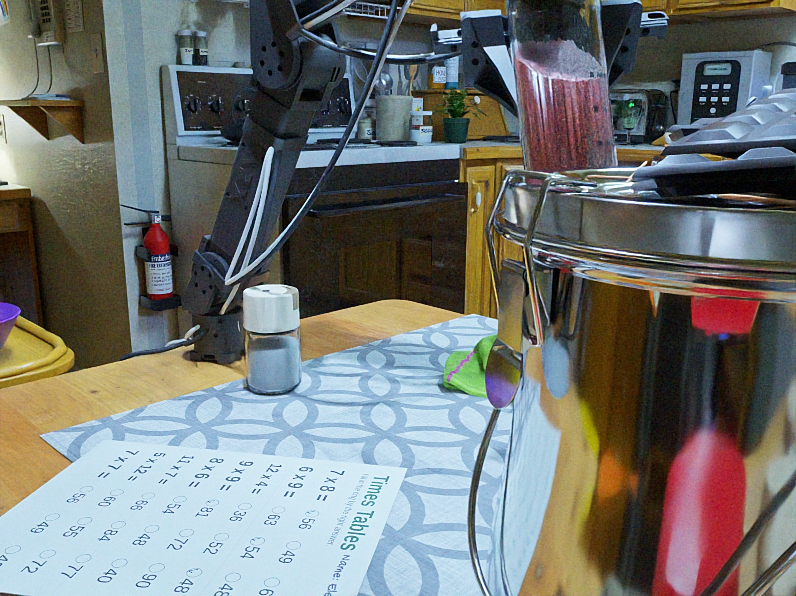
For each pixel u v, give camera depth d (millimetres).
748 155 271
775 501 285
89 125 2467
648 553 304
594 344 307
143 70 2384
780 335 271
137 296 2508
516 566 359
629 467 304
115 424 725
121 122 2365
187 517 561
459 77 3409
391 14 654
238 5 2575
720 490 289
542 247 304
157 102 2435
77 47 2432
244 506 577
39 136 2781
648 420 296
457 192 2547
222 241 855
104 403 780
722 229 259
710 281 270
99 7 2279
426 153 2463
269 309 772
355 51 699
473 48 562
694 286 275
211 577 490
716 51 2918
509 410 766
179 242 2521
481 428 723
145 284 2521
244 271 803
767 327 271
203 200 2365
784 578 291
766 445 281
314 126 2778
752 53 2652
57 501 582
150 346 2575
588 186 312
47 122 2707
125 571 495
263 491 599
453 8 2836
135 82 2373
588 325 308
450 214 2542
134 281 2491
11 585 480
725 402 281
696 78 2801
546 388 335
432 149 2479
